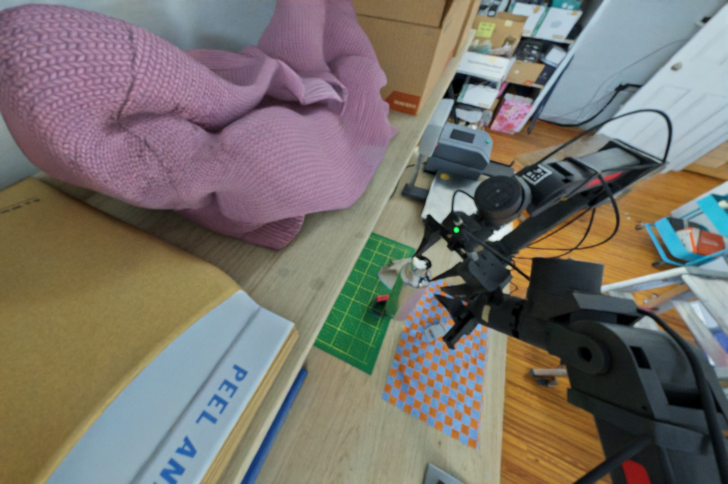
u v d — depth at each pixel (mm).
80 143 131
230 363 133
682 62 2029
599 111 2985
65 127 125
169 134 149
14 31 111
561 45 2692
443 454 501
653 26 2346
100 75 125
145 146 147
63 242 169
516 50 2728
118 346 127
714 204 1638
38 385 117
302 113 253
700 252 1692
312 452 494
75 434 99
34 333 132
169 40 299
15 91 113
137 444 112
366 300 695
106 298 146
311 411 535
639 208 2280
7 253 161
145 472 105
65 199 202
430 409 545
